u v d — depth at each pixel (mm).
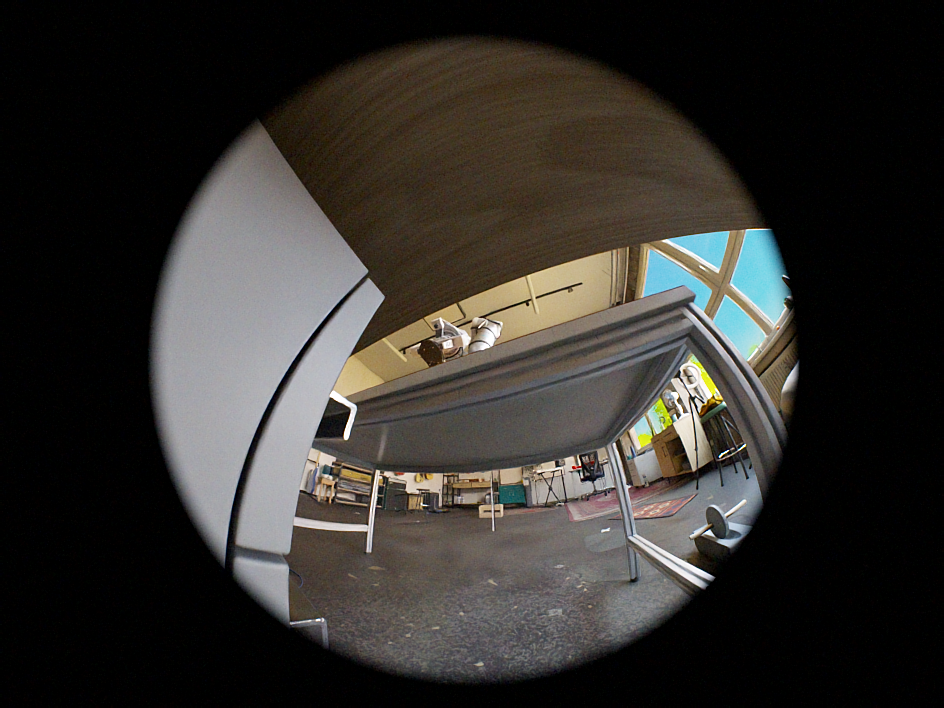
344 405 97
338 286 70
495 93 54
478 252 179
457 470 878
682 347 166
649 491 1489
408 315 240
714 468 746
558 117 65
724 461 674
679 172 61
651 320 172
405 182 118
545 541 1051
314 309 56
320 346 58
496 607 306
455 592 421
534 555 800
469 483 4960
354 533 1007
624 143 66
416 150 95
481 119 75
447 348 561
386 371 4489
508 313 3245
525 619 218
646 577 198
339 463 2527
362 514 1914
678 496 776
